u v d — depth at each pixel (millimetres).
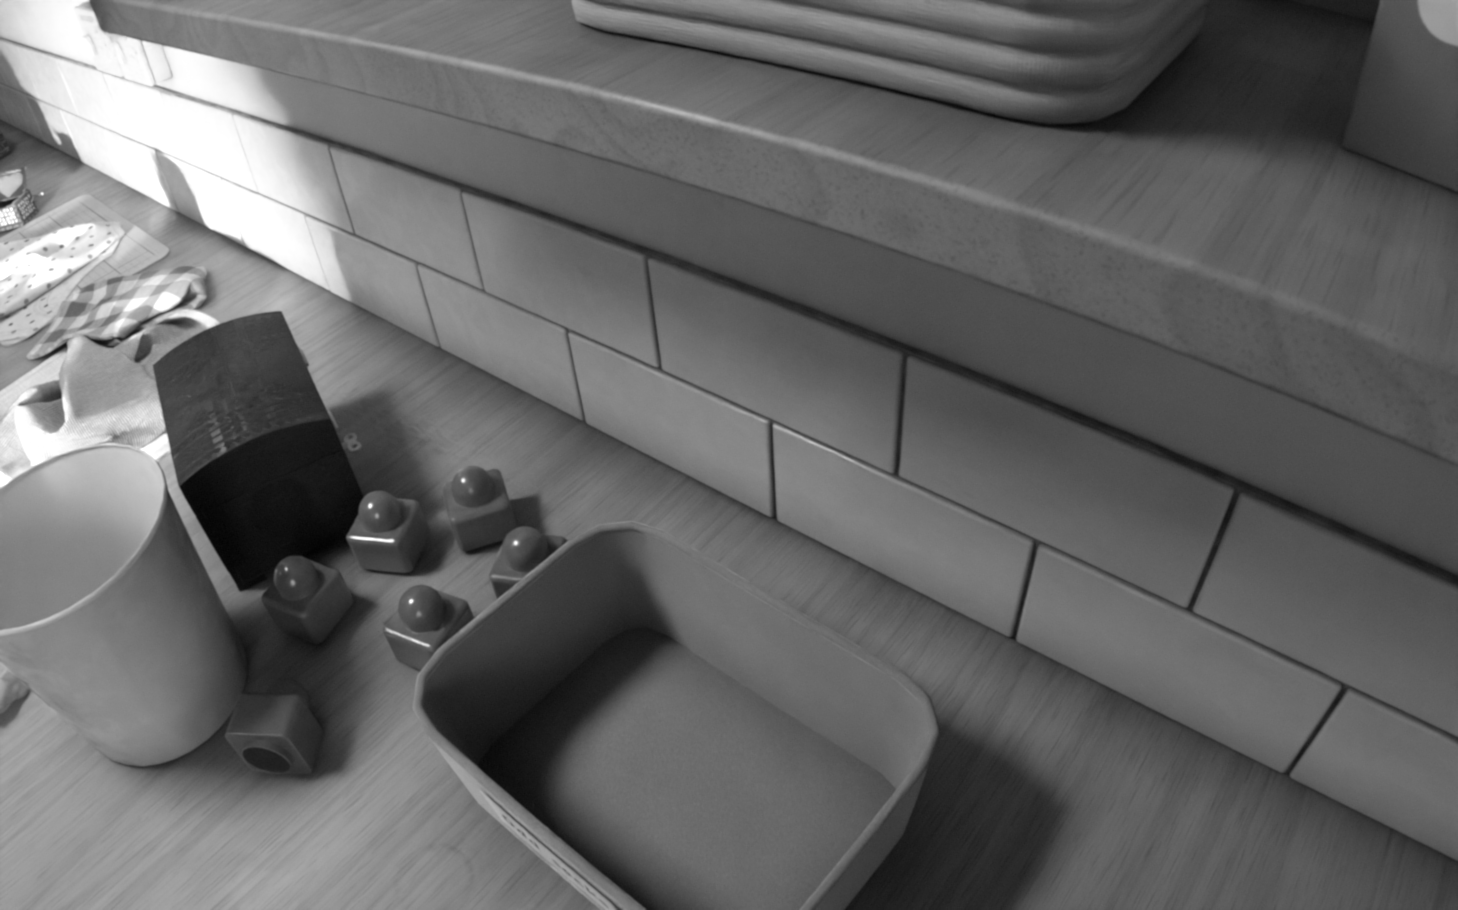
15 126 1595
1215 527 494
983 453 572
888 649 658
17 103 1501
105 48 1023
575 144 292
